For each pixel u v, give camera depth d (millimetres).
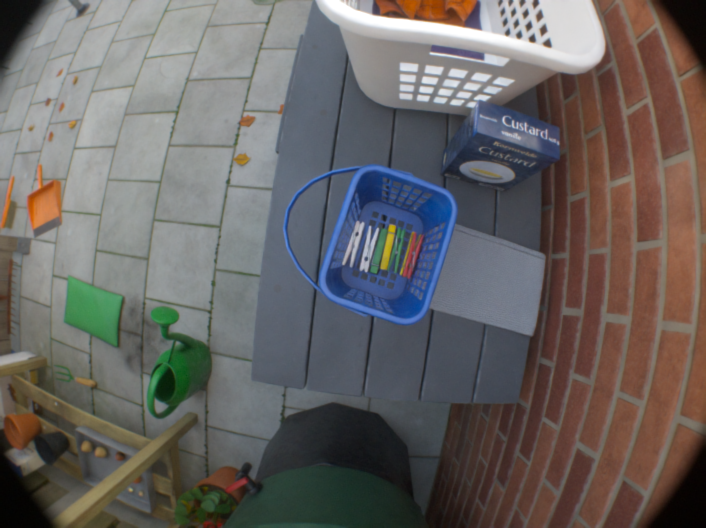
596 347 436
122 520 821
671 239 298
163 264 1130
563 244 578
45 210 1142
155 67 1176
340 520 470
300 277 545
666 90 283
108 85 1175
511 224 548
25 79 1195
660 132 309
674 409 245
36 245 1138
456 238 541
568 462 424
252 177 1144
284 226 447
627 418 323
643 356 323
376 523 480
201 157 1150
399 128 557
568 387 492
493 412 768
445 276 540
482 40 288
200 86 1167
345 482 616
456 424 1018
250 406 1101
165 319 783
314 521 458
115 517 819
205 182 1144
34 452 808
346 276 540
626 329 374
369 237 532
